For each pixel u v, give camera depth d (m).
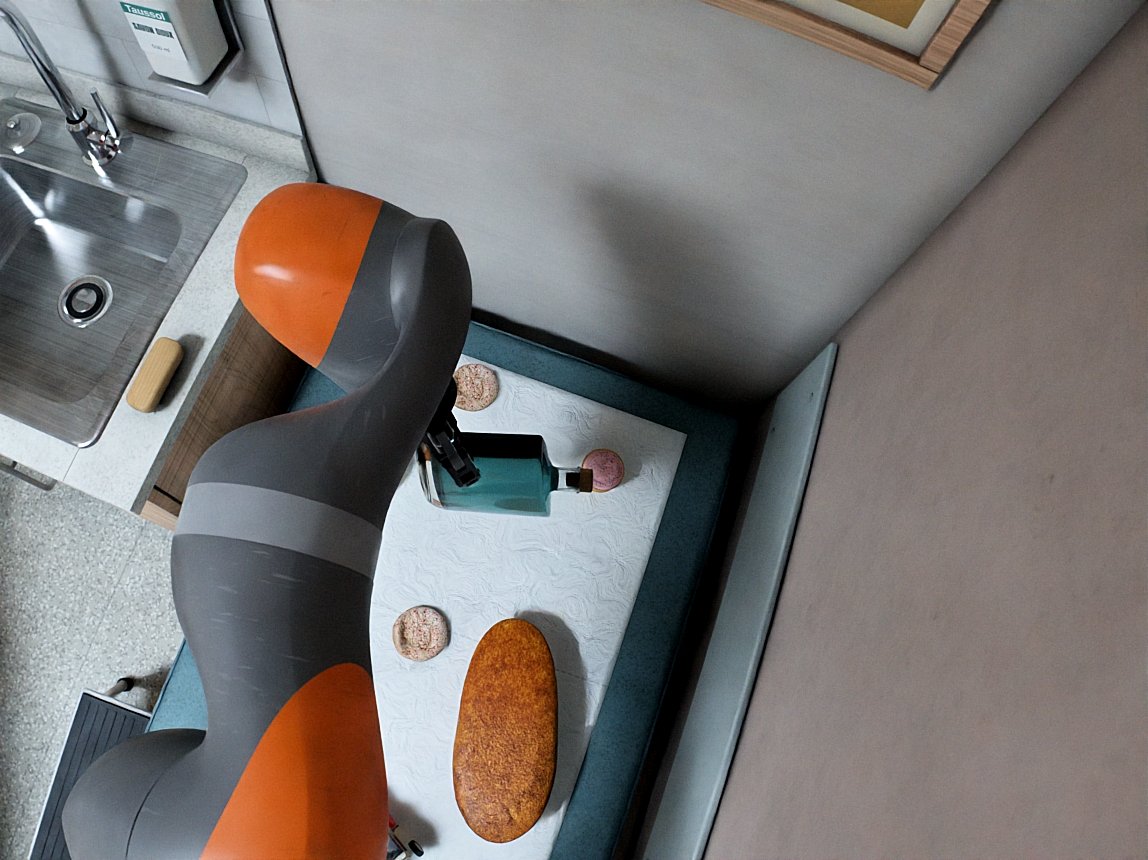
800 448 0.929
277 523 0.447
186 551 0.446
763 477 1.055
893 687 0.524
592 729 1.025
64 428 0.868
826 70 0.621
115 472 0.863
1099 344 0.417
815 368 0.985
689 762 0.895
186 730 0.460
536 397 1.164
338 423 0.480
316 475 0.465
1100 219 0.451
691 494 1.144
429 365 0.520
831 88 0.637
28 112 1.002
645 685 1.051
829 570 0.730
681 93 0.705
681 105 0.719
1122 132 0.448
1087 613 0.354
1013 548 0.441
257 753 0.389
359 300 0.516
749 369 1.161
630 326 1.163
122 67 0.916
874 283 0.867
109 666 1.600
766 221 0.836
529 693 0.972
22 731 1.527
